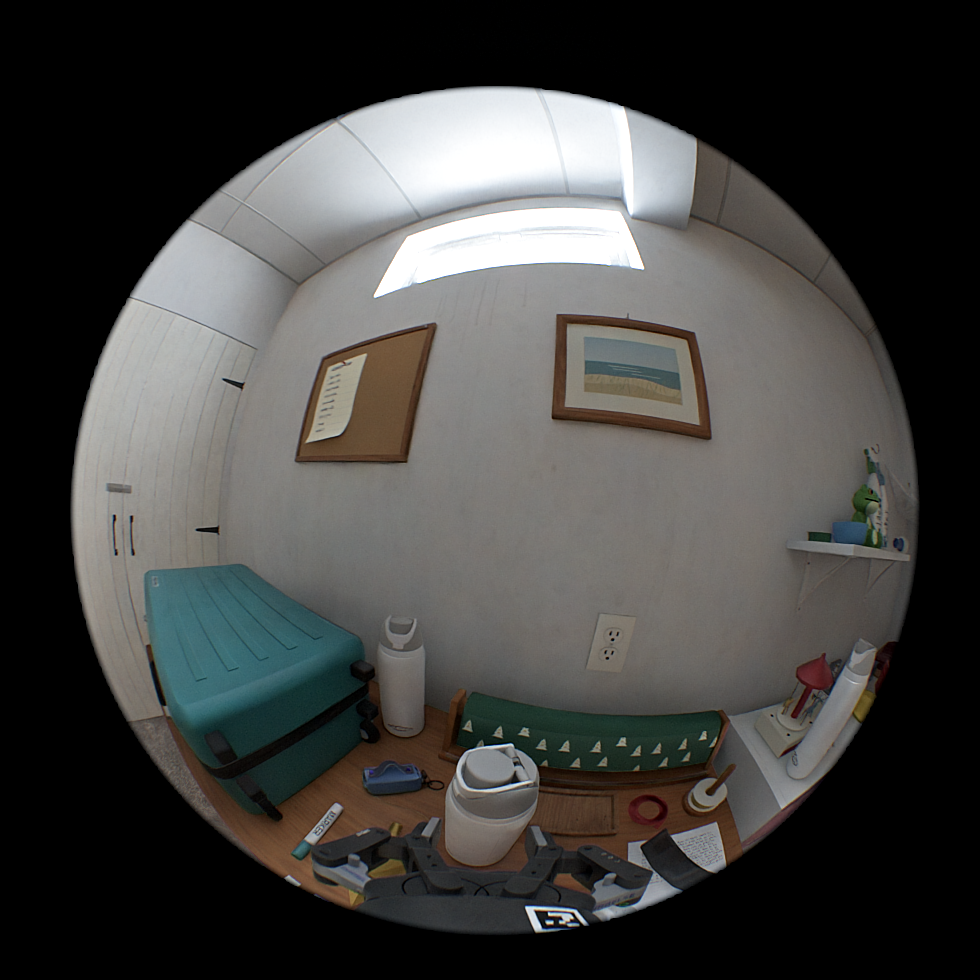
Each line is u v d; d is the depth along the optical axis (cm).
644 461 39.5
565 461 43.2
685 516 37.2
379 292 61.1
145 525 34.9
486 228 57.8
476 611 46.4
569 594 42.1
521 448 45.3
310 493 60.3
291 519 62.9
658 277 37.5
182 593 21.8
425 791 23.3
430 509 49.6
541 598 43.4
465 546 47.4
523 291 46.4
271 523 66.8
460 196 47.5
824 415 23.8
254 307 64.4
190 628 16.5
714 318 34.0
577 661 41.0
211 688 11.0
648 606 38.2
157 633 9.9
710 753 19.9
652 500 39.0
